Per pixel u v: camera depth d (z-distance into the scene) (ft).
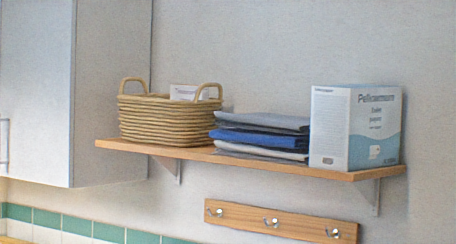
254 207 9.479
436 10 8.282
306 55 9.128
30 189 11.628
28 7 9.852
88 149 9.750
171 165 10.059
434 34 8.305
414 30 8.423
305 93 9.154
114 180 10.044
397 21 8.522
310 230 9.088
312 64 9.091
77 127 9.621
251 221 9.507
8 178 11.876
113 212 10.777
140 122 9.425
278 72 9.333
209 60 9.845
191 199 10.071
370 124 8.125
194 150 9.056
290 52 9.237
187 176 10.091
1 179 11.821
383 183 8.681
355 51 8.800
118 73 9.973
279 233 9.308
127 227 10.620
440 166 8.326
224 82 9.740
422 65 8.391
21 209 11.709
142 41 10.189
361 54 8.763
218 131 8.801
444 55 8.256
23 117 9.968
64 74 9.557
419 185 8.459
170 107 9.199
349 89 7.890
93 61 9.711
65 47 9.533
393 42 8.556
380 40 8.636
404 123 8.525
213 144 9.564
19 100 9.996
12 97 10.064
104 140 9.607
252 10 9.488
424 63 8.378
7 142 10.147
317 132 8.110
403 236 8.575
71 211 11.198
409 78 8.475
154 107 9.293
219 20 9.744
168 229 10.286
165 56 10.204
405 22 8.473
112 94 9.934
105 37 9.804
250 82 9.542
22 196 11.727
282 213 9.276
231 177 9.738
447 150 8.278
